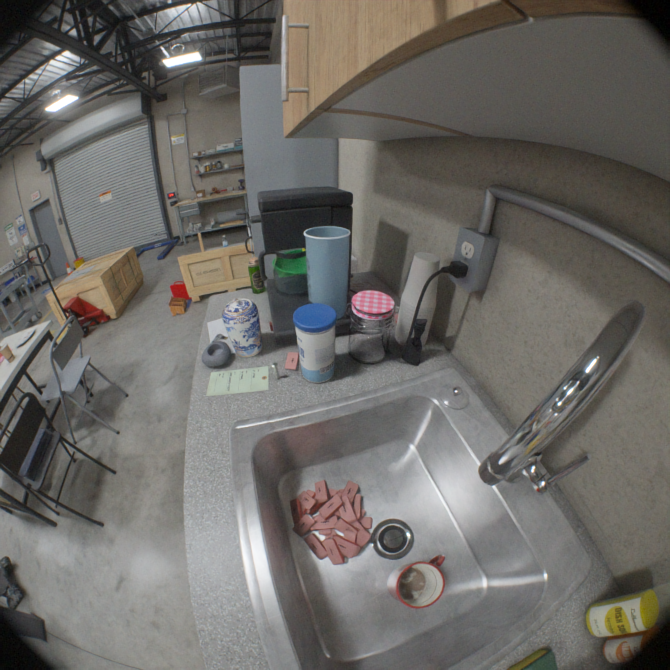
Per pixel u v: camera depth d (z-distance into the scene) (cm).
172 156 379.7
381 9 8.3
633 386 17.6
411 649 18.3
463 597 26.9
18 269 288.0
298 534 39.4
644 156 7.7
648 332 15.3
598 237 19.4
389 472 51.4
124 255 250.5
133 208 403.2
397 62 11.6
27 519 47.4
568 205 23.5
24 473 42.3
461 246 43.3
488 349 46.8
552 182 24.7
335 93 20.5
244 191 424.3
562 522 23.3
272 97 78.7
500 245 38.6
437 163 47.9
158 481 103.1
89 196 336.7
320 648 20.6
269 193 56.1
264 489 37.7
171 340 202.3
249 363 55.8
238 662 11.5
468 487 37.7
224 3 126.5
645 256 13.4
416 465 52.4
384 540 38.8
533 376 36.0
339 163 105.8
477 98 15.4
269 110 82.2
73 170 281.6
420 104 21.8
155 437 125.1
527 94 10.6
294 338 59.5
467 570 31.4
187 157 394.2
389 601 28.6
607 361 9.0
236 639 14.4
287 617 18.9
